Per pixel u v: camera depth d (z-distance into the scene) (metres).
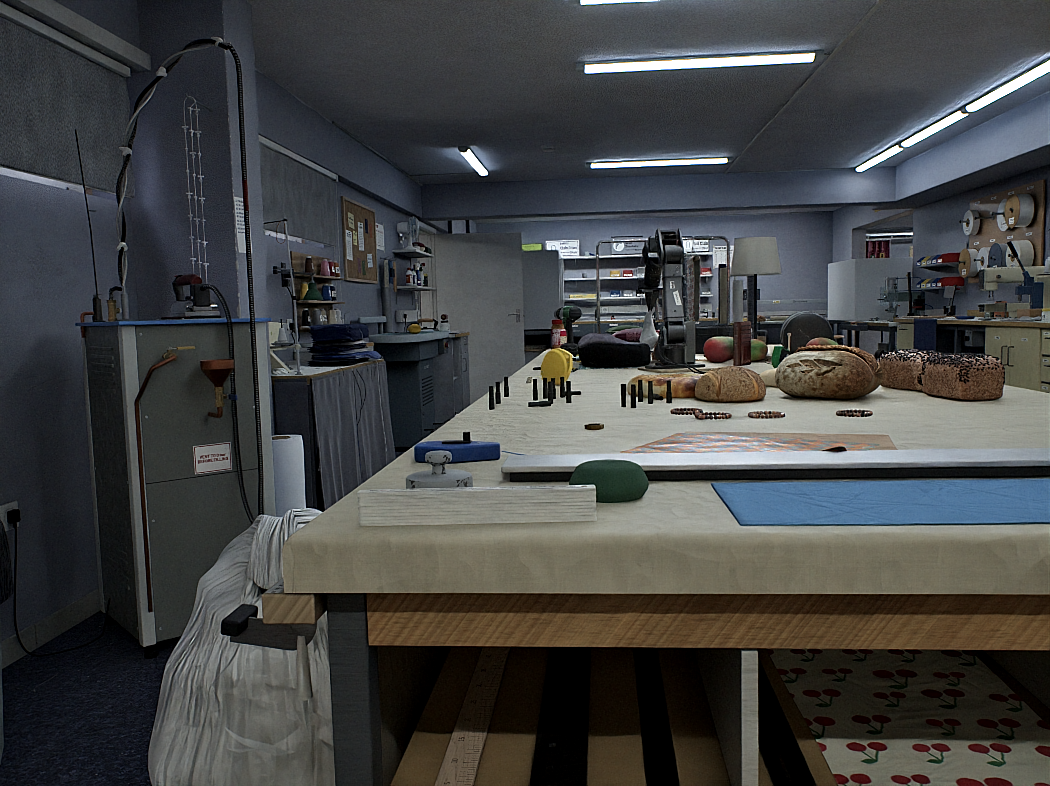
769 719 1.071
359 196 6.830
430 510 0.867
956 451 1.092
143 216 3.487
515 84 5.045
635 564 0.811
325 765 1.421
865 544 0.791
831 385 1.881
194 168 3.451
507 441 1.418
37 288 2.900
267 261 4.914
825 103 5.722
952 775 0.936
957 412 1.645
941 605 0.820
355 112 5.633
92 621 3.095
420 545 0.827
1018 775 0.933
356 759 0.885
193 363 2.763
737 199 8.557
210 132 3.432
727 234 12.435
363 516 0.869
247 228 2.678
